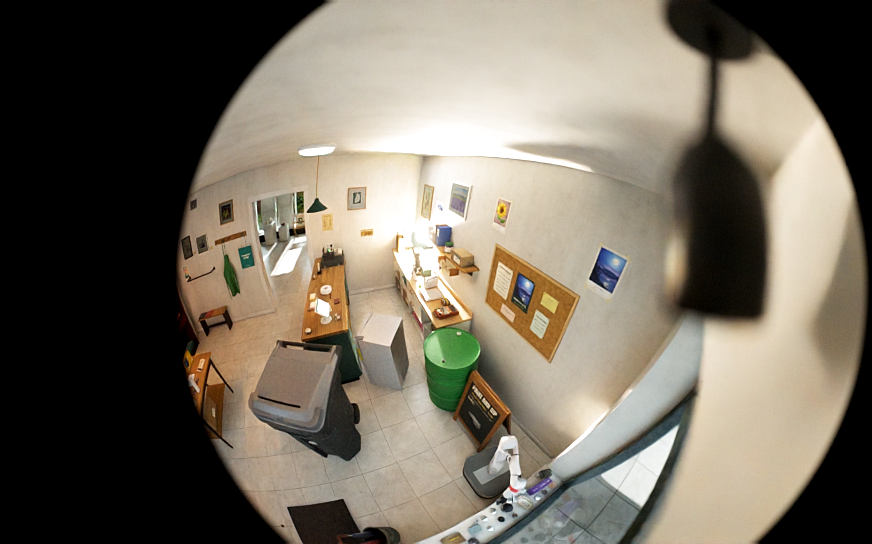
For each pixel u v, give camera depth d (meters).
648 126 0.258
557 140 0.615
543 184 1.460
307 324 1.524
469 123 0.582
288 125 0.245
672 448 0.425
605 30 0.077
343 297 2.096
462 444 1.902
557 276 1.529
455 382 1.957
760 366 0.073
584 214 1.278
